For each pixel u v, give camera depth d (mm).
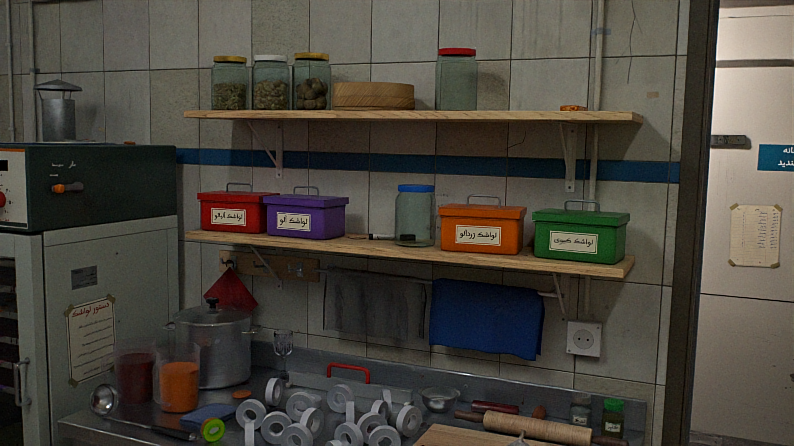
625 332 1812
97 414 1809
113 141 2442
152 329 2237
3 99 2642
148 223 2191
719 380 3161
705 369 3181
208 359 2026
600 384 1851
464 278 1974
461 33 1909
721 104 3050
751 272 3067
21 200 1815
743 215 3056
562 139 1704
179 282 2384
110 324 2076
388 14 1988
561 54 1809
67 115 2316
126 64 2386
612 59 1760
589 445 1677
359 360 2112
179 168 2338
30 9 2518
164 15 2302
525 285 1906
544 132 1846
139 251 2164
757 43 3051
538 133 1852
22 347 1869
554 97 1827
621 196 1784
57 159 1873
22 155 1798
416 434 1762
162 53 2320
